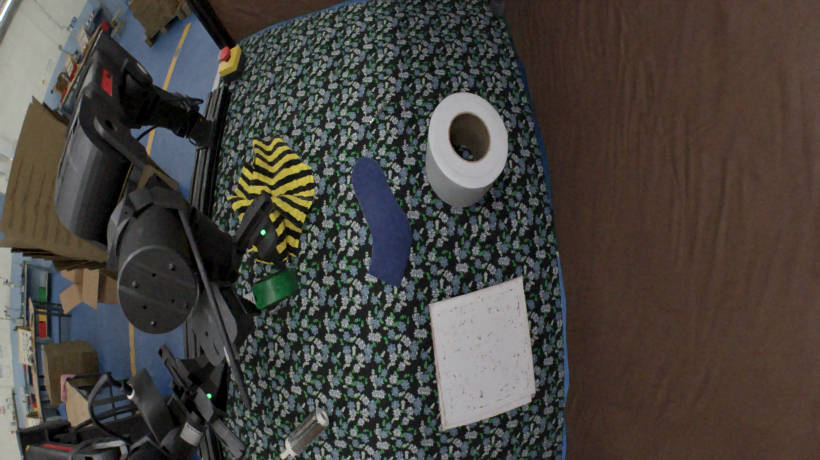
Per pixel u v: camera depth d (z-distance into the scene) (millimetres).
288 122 539
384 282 461
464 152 511
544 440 380
